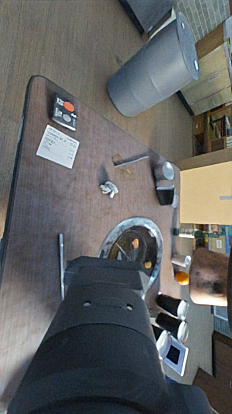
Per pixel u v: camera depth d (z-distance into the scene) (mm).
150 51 1073
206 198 1505
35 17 980
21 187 278
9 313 256
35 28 977
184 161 1948
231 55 2236
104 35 1449
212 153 1801
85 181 383
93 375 69
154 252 661
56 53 1077
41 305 294
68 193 347
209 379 2826
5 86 844
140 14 1711
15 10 897
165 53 1036
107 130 449
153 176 641
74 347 80
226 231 3357
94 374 69
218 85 2566
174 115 2679
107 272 181
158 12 1690
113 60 1530
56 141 330
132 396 67
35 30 977
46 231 307
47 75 1022
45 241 305
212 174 1314
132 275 182
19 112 889
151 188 624
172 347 508
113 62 1529
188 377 2629
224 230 3666
